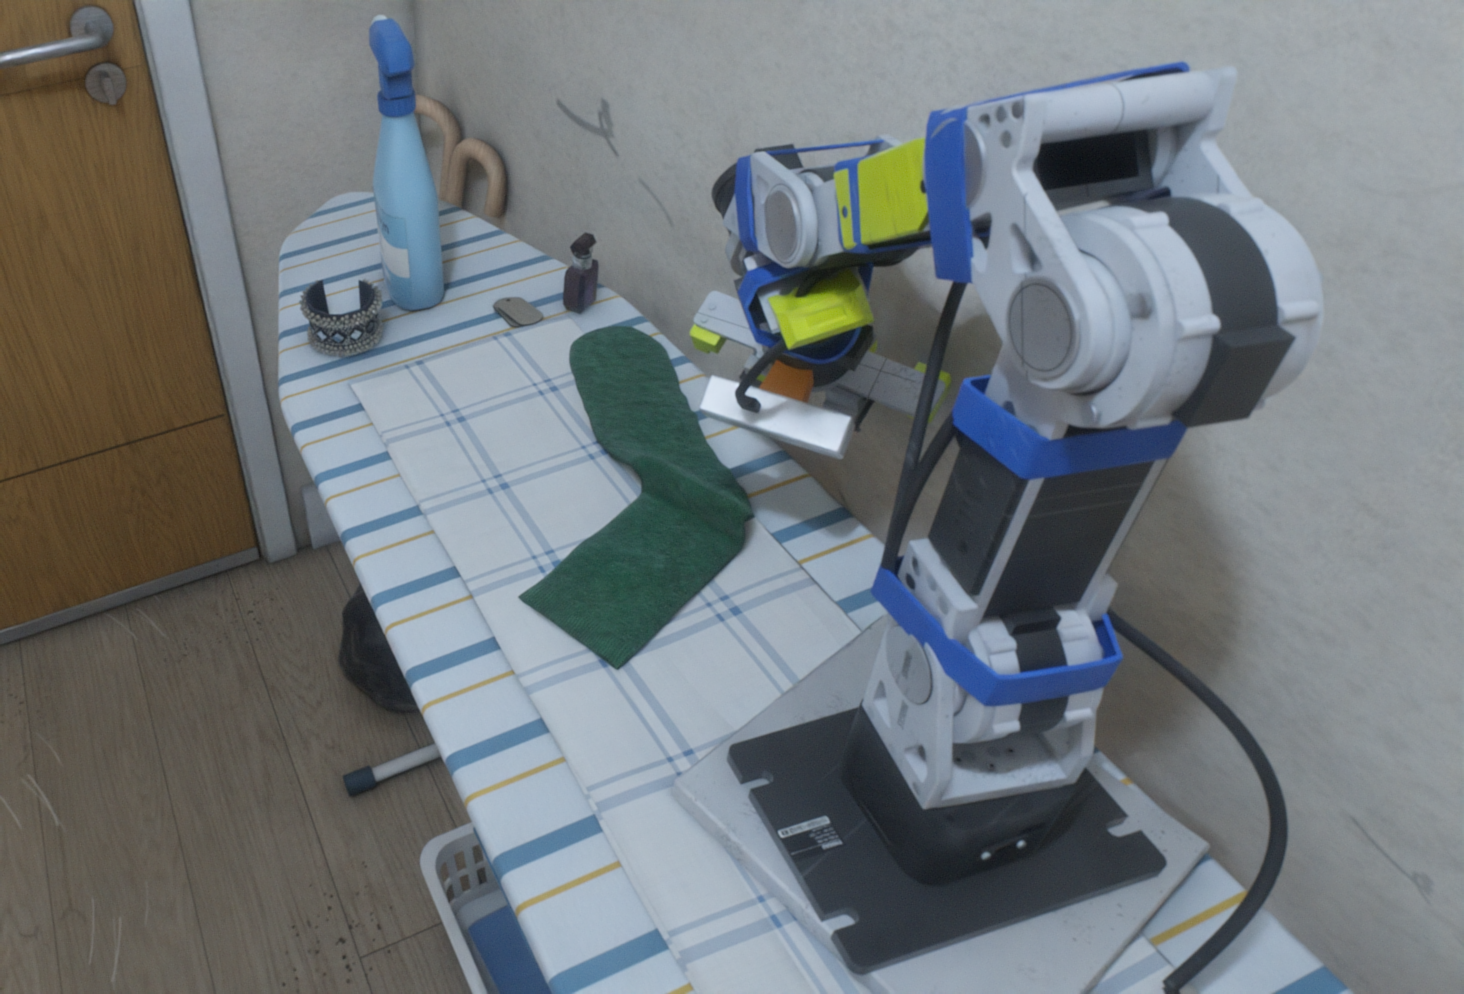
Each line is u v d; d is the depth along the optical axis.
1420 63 0.406
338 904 1.436
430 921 1.408
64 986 1.383
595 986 0.537
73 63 1.304
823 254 0.535
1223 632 0.555
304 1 1.359
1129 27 0.509
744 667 0.671
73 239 1.440
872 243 0.485
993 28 0.580
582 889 0.575
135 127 1.379
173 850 1.517
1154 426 0.392
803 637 0.684
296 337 1.007
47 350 1.527
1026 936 0.516
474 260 1.082
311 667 1.746
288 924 1.421
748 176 0.581
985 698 0.454
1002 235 0.382
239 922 1.428
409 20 1.426
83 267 1.470
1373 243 0.439
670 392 0.877
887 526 0.791
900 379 0.660
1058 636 0.459
